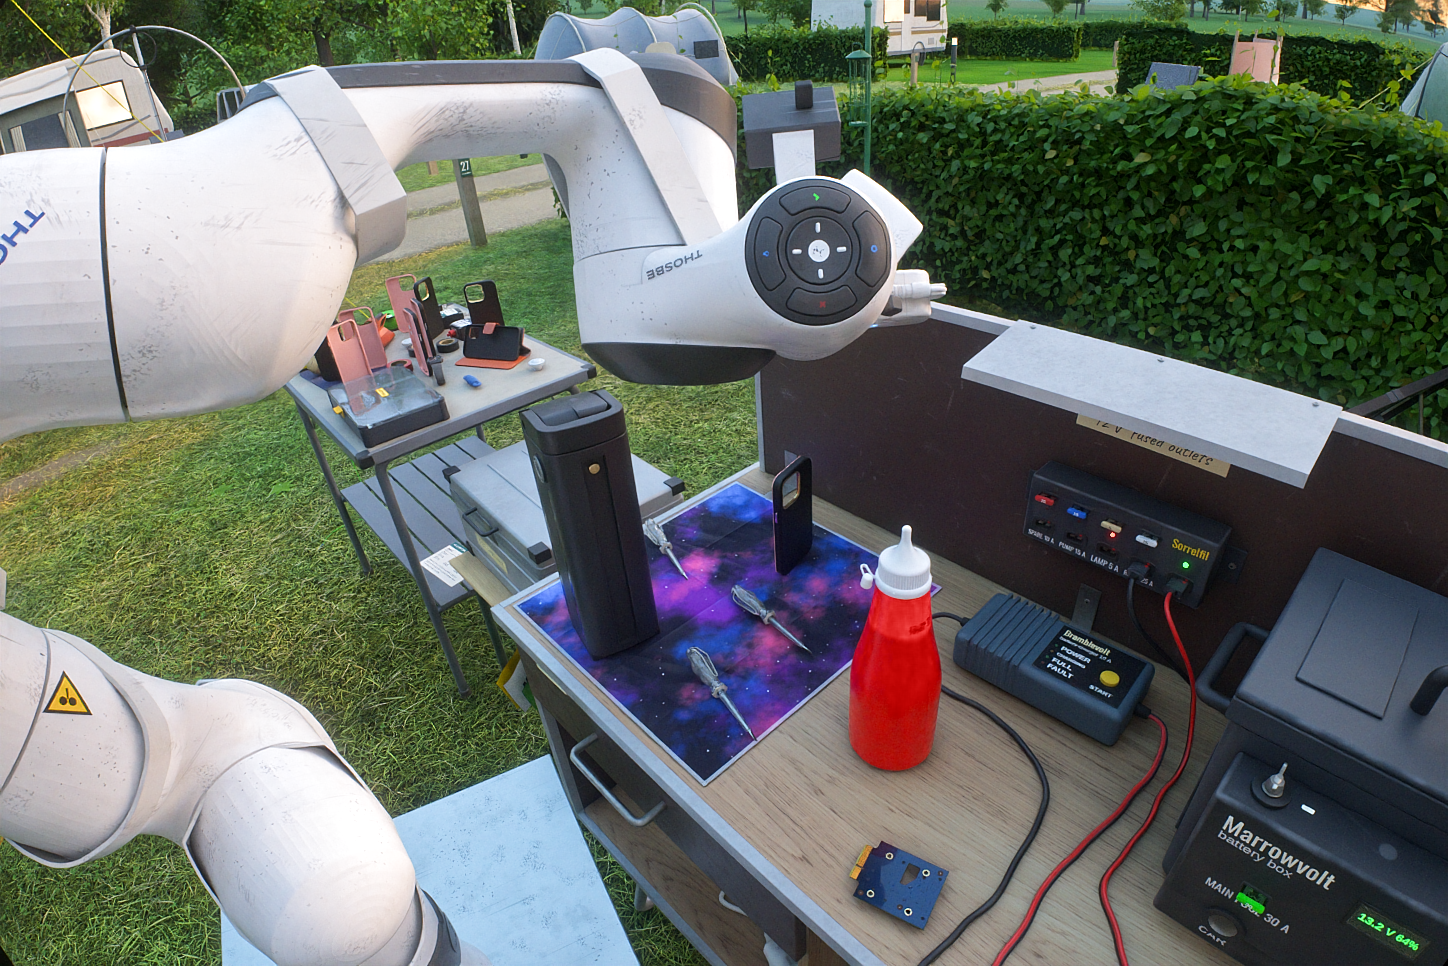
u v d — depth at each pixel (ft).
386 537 6.130
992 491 2.828
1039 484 2.503
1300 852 1.369
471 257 17.834
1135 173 8.510
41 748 0.996
